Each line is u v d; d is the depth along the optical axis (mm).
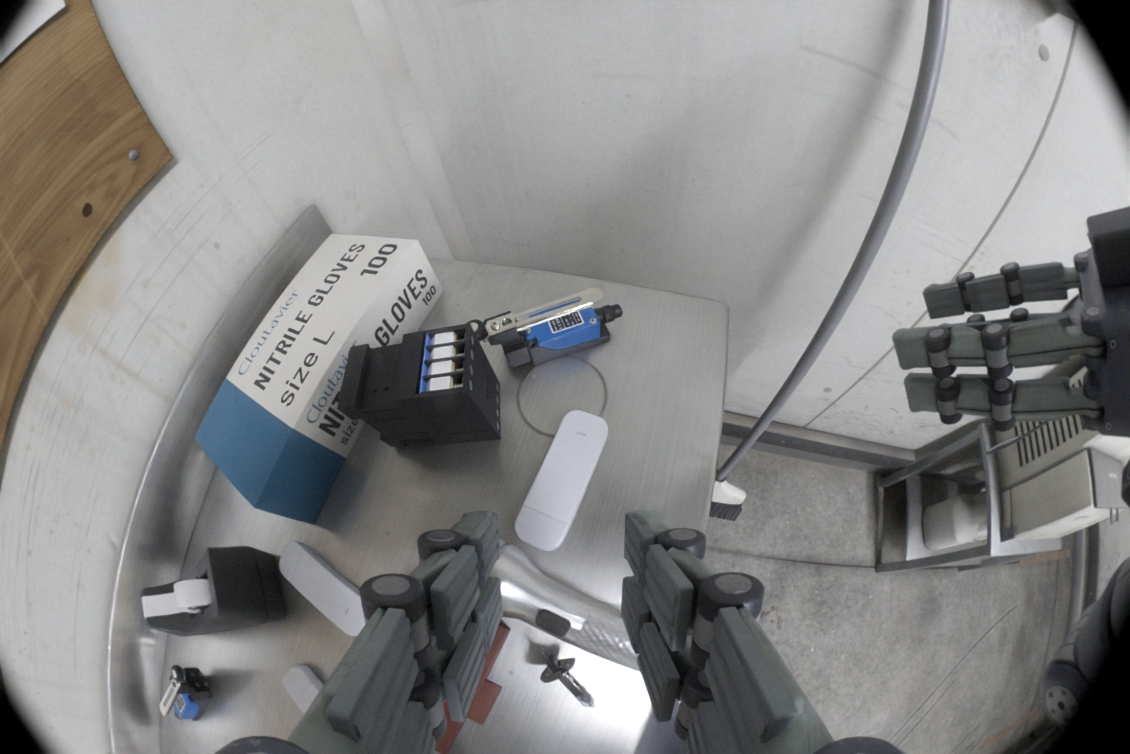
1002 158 135
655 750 470
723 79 285
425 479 239
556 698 155
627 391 255
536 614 159
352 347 214
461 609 75
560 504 209
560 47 311
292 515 204
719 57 264
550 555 204
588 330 259
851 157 284
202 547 218
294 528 226
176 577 194
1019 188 137
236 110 204
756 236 447
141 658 114
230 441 200
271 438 197
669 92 323
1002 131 113
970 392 89
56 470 88
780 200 383
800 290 491
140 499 169
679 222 481
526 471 234
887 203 244
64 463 98
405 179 484
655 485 218
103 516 131
